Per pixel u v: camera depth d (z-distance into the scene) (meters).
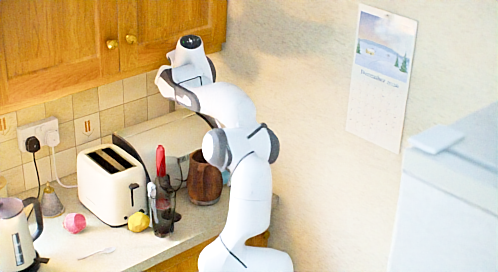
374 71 2.226
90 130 2.812
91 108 2.778
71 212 2.594
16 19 2.088
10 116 2.550
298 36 2.428
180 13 2.495
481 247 1.309
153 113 3.000
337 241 2.578
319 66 2.398
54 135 2.634
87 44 2.286
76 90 2.344
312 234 2.666
